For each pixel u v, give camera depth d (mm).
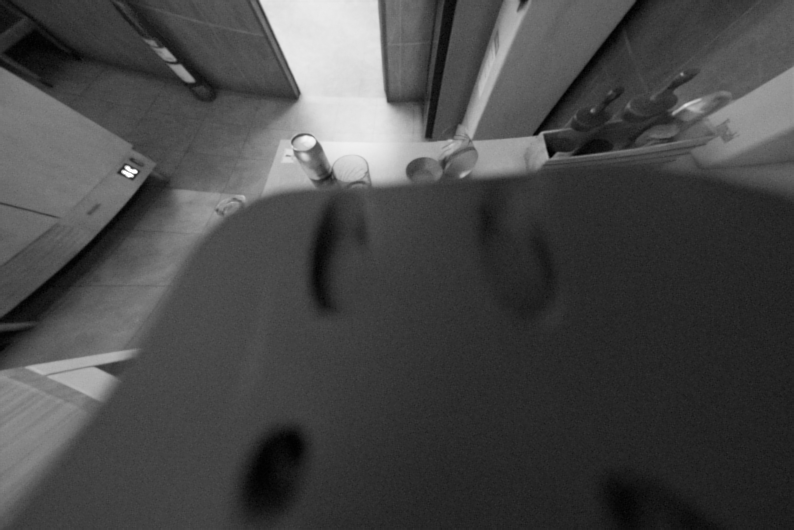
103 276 1220
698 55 603
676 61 633
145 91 1822
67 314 1148
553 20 719
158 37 1577
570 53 784
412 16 1381
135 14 1512
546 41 753
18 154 1060
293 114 1761
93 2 1629
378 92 1841
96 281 1210
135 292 1177
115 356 401
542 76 827
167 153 1585
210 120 1728
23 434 308
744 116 417
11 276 1066
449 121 1316
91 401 324
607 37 816
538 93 873
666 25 675
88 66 1886
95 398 332
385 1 1345
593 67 836
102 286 1198
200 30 1587
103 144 1224
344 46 2098
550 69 813
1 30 1708
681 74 348
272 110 1782
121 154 1268
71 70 1857
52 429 307
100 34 1758
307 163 378
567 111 901
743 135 411
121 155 1267
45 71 1835
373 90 1854
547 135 443
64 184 1126
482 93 944
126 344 1076
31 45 1923
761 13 549
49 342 1102
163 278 1203
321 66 1998
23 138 1073
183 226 1340
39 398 321
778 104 398
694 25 626
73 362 372
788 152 414
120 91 1807
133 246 1289
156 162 1550
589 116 372
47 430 307
